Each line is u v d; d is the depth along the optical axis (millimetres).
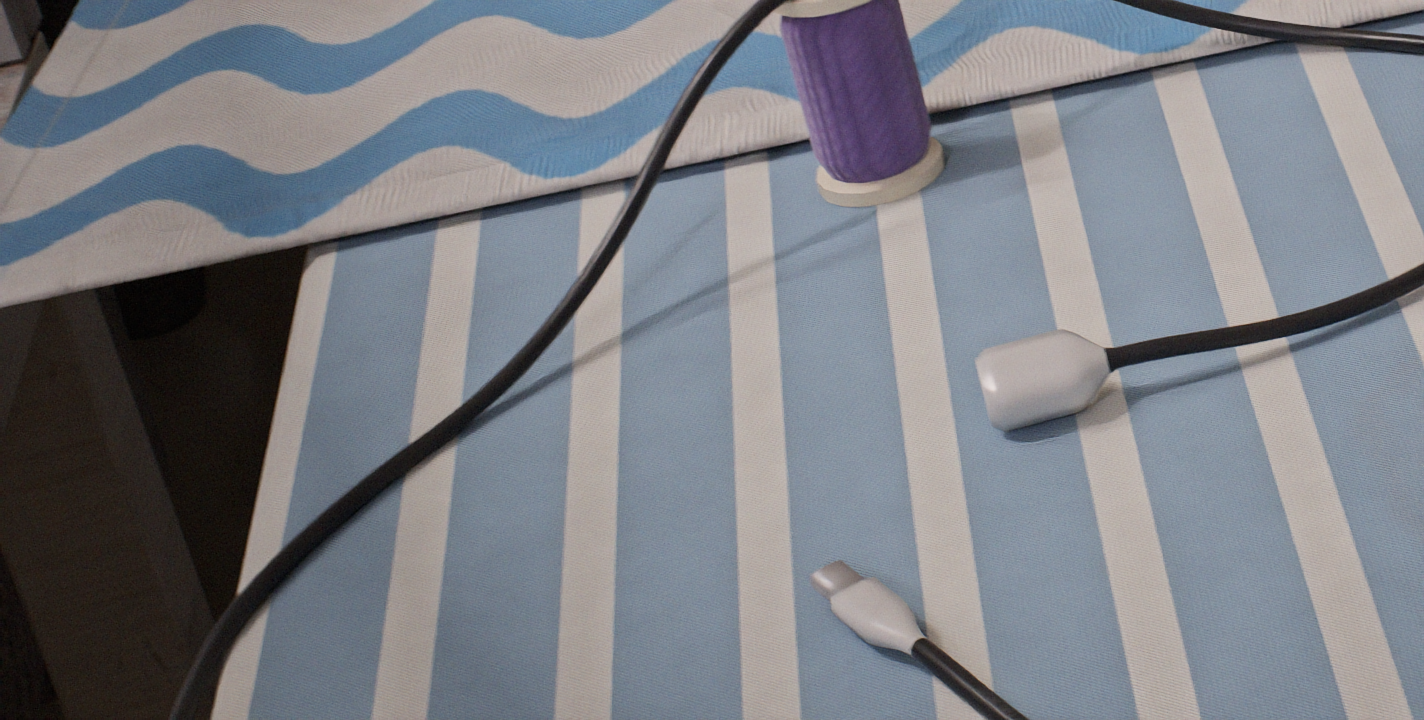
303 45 876
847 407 674
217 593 2123
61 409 1210
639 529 650
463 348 727
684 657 610
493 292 747
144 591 1238
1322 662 571
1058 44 789
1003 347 654
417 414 706
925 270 717
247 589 652
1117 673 579
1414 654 568
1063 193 735
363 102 837
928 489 642
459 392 711
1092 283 698
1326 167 722
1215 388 653
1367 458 622
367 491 677
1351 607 583
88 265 788
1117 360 653
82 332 1214
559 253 757
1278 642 578
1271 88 760
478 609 637
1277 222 705
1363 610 581
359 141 818
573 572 641
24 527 1224
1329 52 770
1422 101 740
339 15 889
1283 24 770
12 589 1521
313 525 668
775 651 605
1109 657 584
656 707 598
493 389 699
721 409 683
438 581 648
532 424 693
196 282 1883
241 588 664
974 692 573
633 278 740
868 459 655
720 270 735
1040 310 693
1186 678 574
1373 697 560
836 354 693
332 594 652
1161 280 694
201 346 2065
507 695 610
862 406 673
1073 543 616
